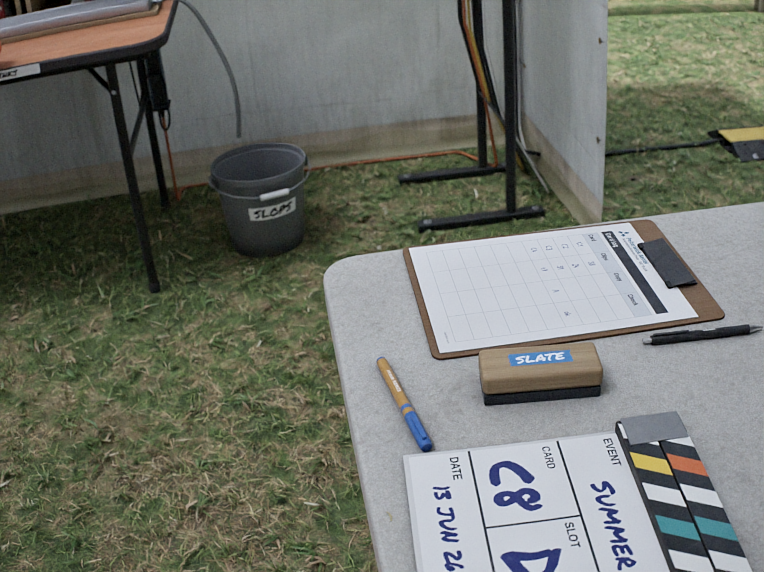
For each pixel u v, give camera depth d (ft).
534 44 9.467
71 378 7.044
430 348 2.938
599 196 8.198
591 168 8.311
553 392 2.654
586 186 8.520
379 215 9.133
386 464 2.488
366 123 10.211
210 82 9.671
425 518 2.273
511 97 8.176
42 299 8.083
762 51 13.447
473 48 8.801
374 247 8.567
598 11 7.423
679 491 2.215
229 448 6.216
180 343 7.391
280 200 8.243
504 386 2.634
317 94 9.944
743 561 1.979
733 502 2.222
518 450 2.470
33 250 8.984
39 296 8.224
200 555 5.340
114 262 8.505
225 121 9.930
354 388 2.798
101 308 7.957
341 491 5.781
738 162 9.740
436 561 2.141
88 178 9.988
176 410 6.620
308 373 6.924
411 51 9.855
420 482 2.391
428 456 2.479
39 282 8.369
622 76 12.459
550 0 8.660
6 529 5.551
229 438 6.310
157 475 6.001
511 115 8.267
